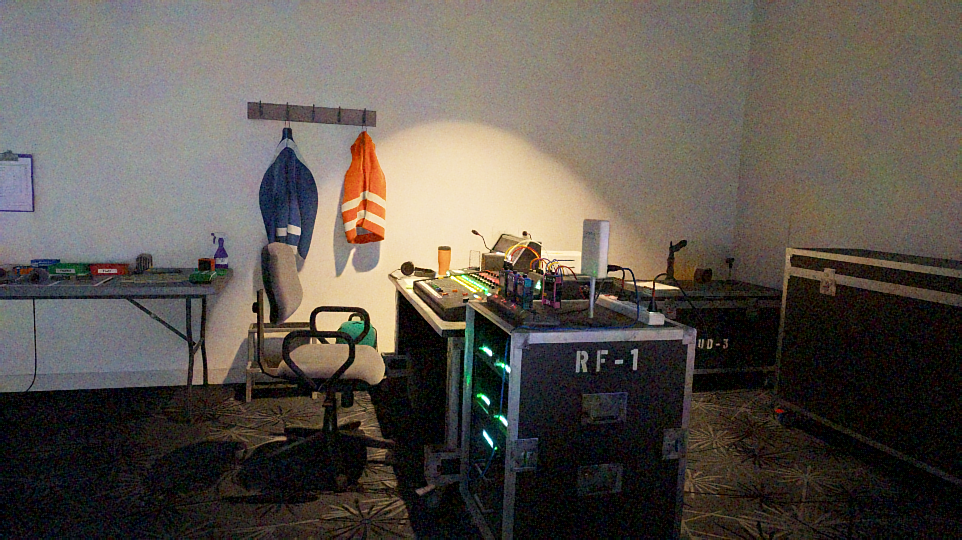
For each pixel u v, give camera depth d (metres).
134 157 3.770
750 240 4.748
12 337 3.711
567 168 4.504
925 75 3.423
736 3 4.705
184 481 2.713
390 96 4.121
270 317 2.722
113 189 3.760
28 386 3.753
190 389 3.359
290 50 3.929
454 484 2.784
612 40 4.481
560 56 4.393
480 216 4.376
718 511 2.637
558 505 1.949
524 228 4.463
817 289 3.402
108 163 3.737
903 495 2.851
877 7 3.713
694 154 4.760
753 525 2.534
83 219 3.737
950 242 3.284
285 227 3.906
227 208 3.939
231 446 3.090
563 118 4.452
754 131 4.716
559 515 1.954
